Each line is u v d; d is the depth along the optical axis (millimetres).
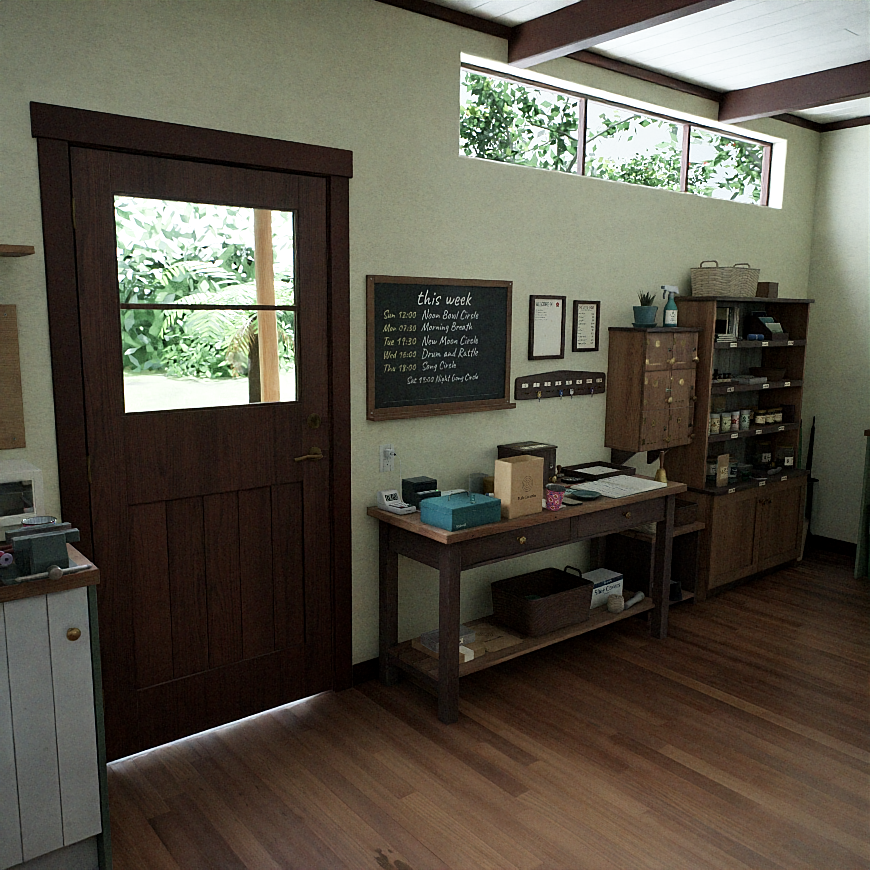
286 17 2804
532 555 3951
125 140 2506
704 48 3668
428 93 3216
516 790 2634
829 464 5275
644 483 3698
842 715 3148
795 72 4018
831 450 5257
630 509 3597
